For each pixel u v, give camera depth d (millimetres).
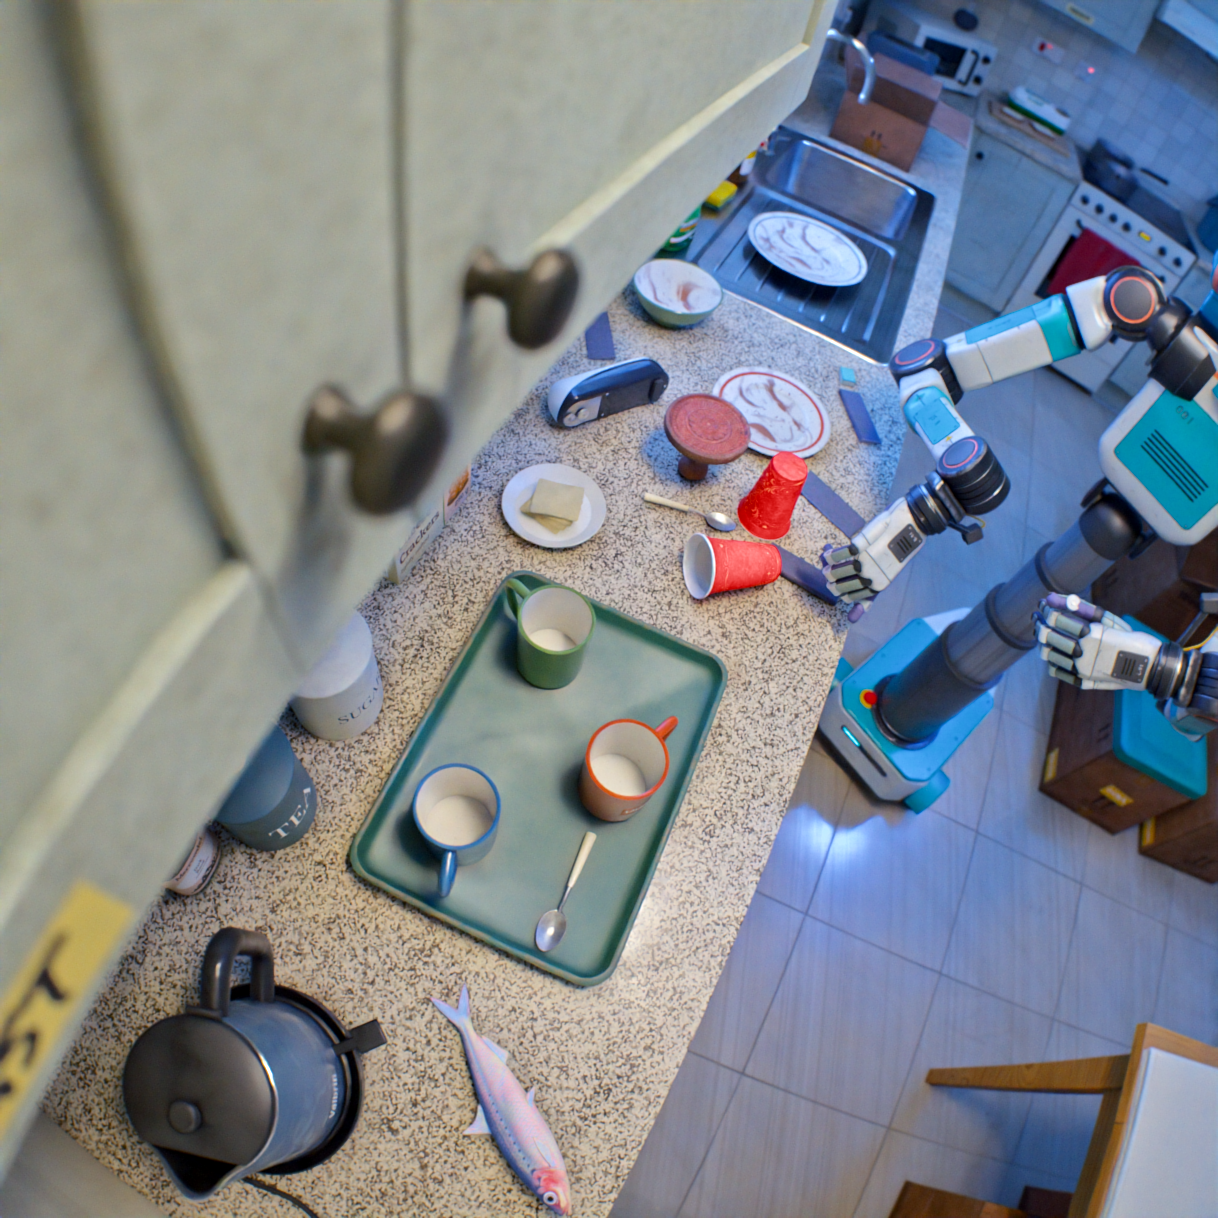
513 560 923
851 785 1834
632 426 1071
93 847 148
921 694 1527
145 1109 388
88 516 120
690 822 793
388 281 169
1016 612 1246
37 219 79
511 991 675
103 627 137
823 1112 1413
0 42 56
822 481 1066
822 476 1086
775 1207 1288
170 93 82
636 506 997
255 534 168
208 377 127
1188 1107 785
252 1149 395
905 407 974
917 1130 1404
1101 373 2848
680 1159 1328
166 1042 417
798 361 1217
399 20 118
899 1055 1497
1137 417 883
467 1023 645
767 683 894
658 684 861
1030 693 2073
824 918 1649
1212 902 1796
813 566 991
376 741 780
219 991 460
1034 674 2112
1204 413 788
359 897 695
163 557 149
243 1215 508
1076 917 1726
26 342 89
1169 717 825
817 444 1095
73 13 61
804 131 1792
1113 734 1648
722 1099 1407
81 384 105
